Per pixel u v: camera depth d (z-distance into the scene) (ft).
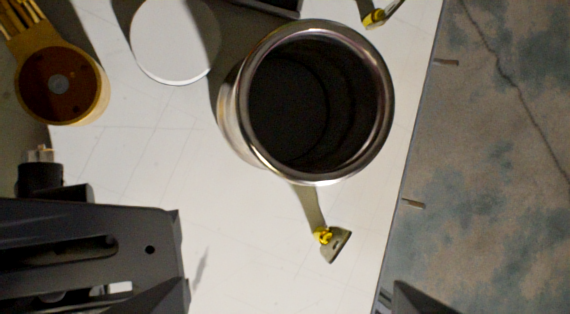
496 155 4.159
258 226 1.000
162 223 0.545
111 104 0.943
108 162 0.946
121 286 0.959
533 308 4.275
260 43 0.704
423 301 0.308
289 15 0.968
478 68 4.100
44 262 0.588
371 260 1.044
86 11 0.929
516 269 4.233
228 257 0.992
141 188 0.959
